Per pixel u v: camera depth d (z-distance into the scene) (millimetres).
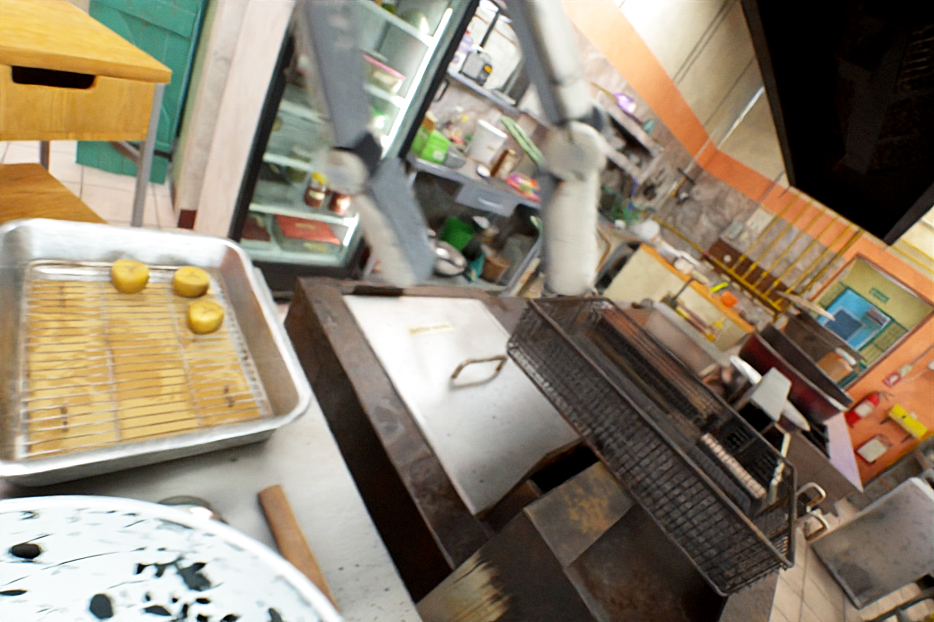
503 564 345
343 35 79
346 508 402
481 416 589
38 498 167
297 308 637
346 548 370
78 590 194
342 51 81
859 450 3830
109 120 837
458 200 2107
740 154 4699
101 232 433
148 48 1729
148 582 208
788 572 2280
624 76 3066
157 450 292
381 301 694
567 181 82
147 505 191
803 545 2642
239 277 521
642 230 4235
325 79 80
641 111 3481
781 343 1872
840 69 988
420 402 548
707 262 4973
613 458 443
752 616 352
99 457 265
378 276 2219
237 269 528
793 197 4323
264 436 392
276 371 439
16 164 1071
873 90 1163
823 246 4129
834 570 2494
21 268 388
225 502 346
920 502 2218
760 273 4559
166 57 1783
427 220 2950
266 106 1273
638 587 387
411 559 435
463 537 419
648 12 2804
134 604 208
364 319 630
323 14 72
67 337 373
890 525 2314
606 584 371
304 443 436
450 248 2782
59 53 678
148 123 927
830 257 4084
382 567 372
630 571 399
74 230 413
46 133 738
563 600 303
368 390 520
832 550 2542
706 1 3046
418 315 719
